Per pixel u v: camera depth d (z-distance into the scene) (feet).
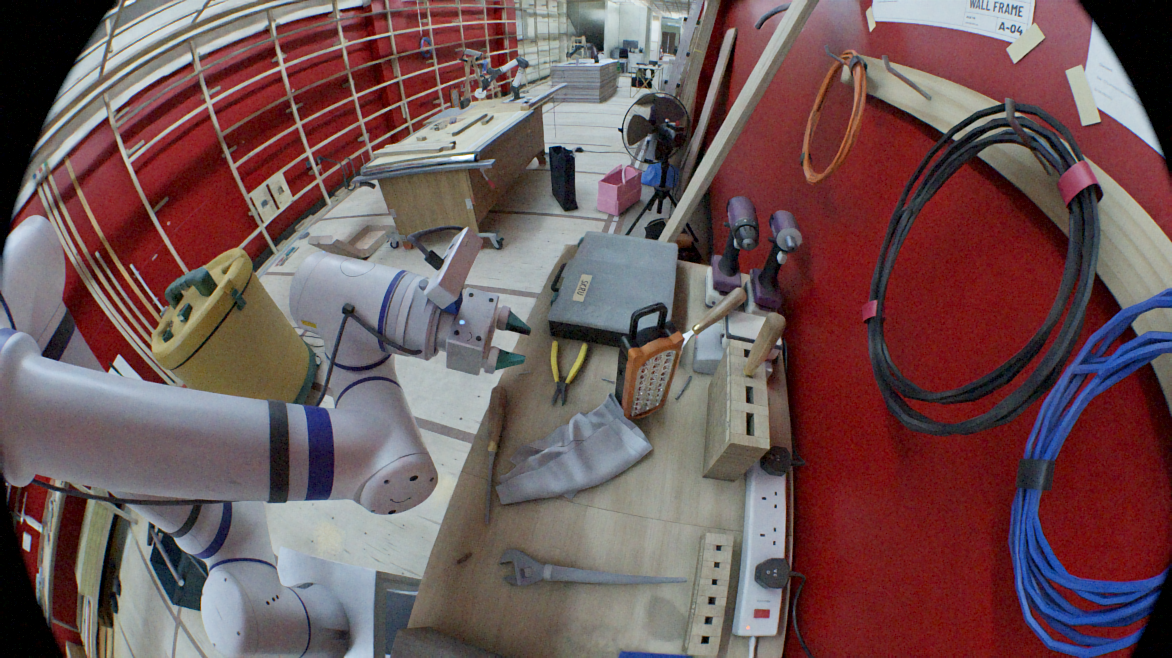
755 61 3.602
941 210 0.801
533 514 1.708
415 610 1.350
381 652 1.551
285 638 0.994
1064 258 0.264
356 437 0.935
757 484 1.692
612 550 1.603
